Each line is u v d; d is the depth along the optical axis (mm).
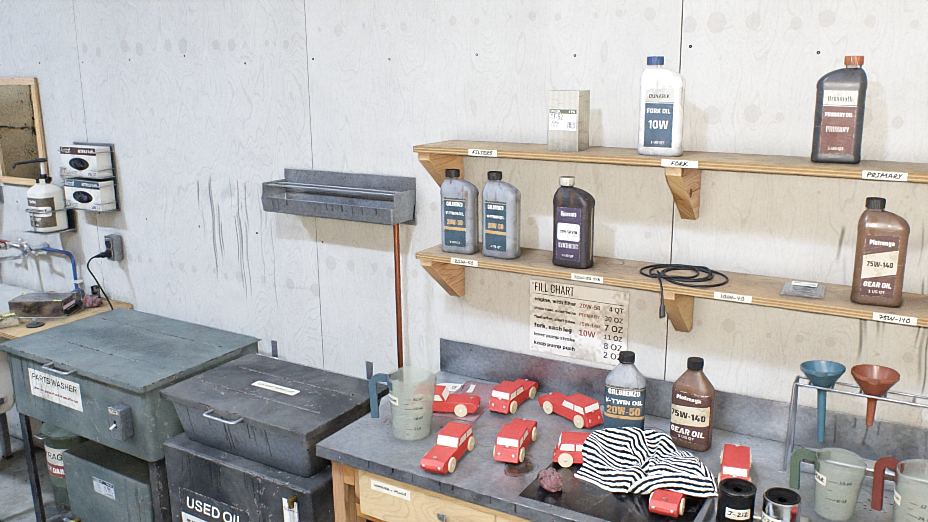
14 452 3966
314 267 2774
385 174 2537
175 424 2585
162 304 3244
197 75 2873
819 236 1918
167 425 2557
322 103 2607
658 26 2009
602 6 2071
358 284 2688
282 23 2623
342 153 2607
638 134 2094
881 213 1703
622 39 2063
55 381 2716
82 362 2654
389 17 2408
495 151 2083
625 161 1911
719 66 1955
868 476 1825
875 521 1692
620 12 2051
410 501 1974
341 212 2498
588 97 2058
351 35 2493
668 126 1888
